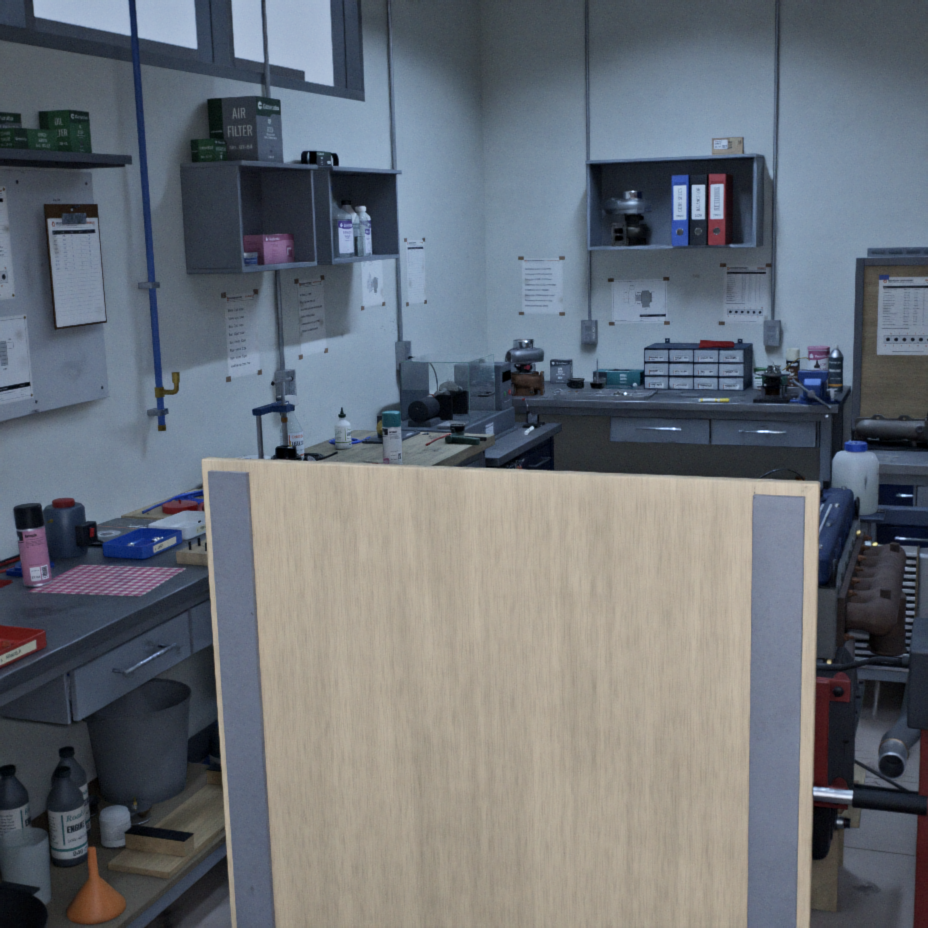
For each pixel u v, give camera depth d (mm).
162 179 4068
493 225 6811
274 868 1282
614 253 6625
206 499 1232
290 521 1206
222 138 4263
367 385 5543
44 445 3589
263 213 4639
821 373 5664
